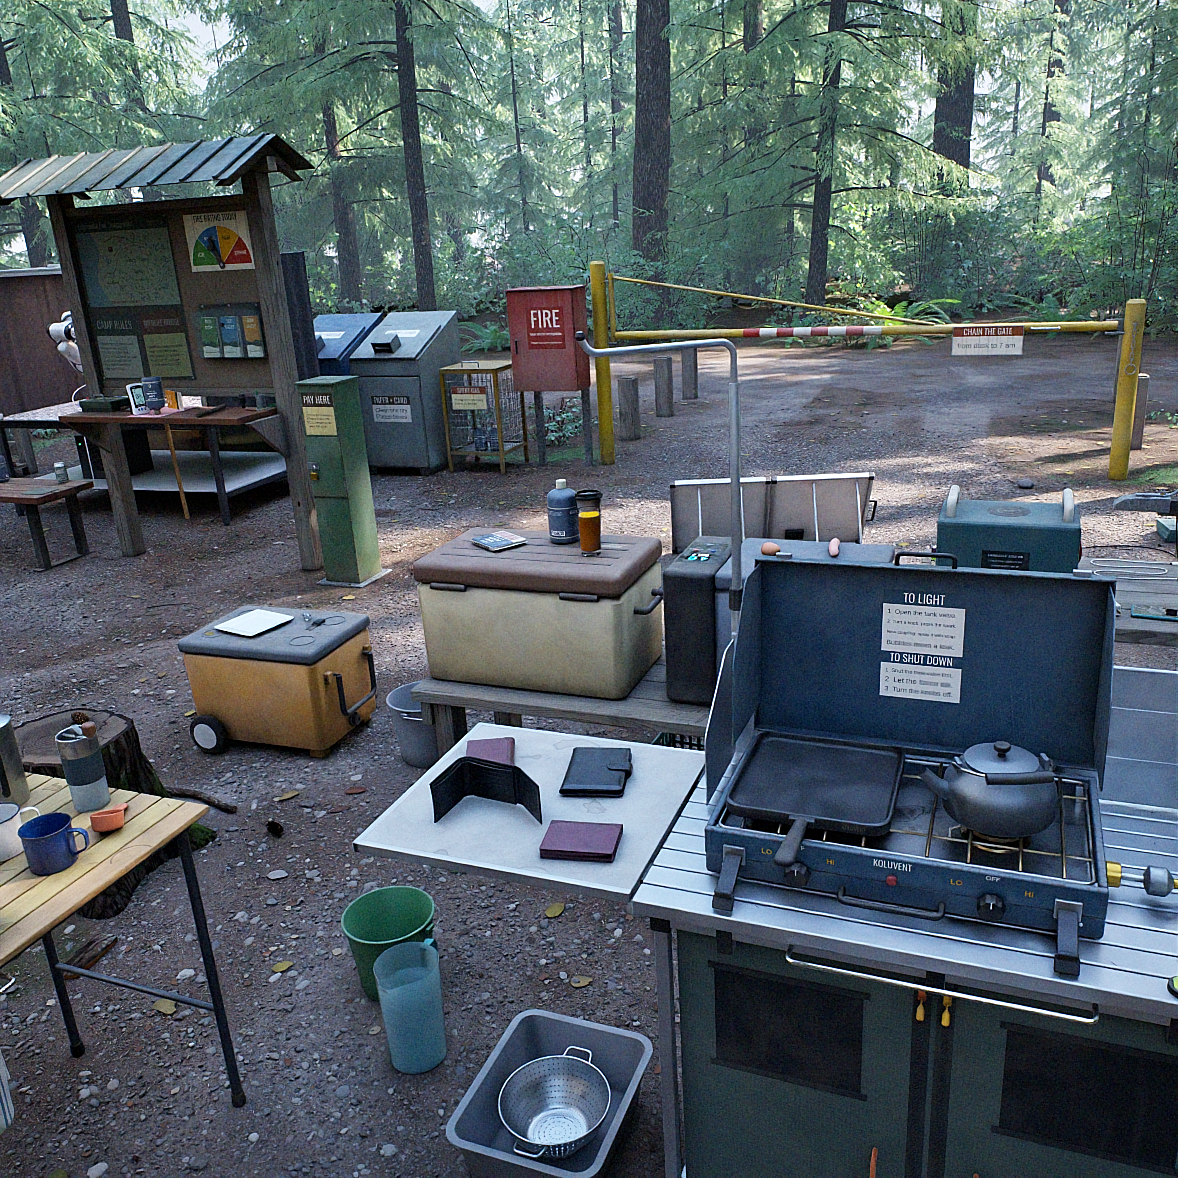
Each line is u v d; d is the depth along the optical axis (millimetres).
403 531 6650
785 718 1871
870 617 1763
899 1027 1517
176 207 5527
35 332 7757
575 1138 2006
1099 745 1567
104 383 6128
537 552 3281
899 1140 1582
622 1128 2098
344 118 20277
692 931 1570
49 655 4928
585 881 1630
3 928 1732
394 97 19165
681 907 1554
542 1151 1986
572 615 3112
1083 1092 1441
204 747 3857
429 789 1932
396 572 5844
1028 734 1719
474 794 1893
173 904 2990
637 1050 2206
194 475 7550
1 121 18696
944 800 1578
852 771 1700
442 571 3231
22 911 1775
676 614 3011
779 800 1629
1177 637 2420
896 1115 1569
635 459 8281
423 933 2522
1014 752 1559
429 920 2529
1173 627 2445
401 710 3580
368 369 7998
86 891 1820
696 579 2952
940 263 18345
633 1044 2209
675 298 21659
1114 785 1740
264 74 19144
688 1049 1679
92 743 2051
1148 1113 1415
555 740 2087
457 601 3248
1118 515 6098
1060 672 1673
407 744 3651
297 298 7572
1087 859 1463
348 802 3484
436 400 8099
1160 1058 1382
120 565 6276
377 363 7951
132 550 6431
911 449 8064
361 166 18625
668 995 1628
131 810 2076
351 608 5318
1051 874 1490
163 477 7546
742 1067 1647
